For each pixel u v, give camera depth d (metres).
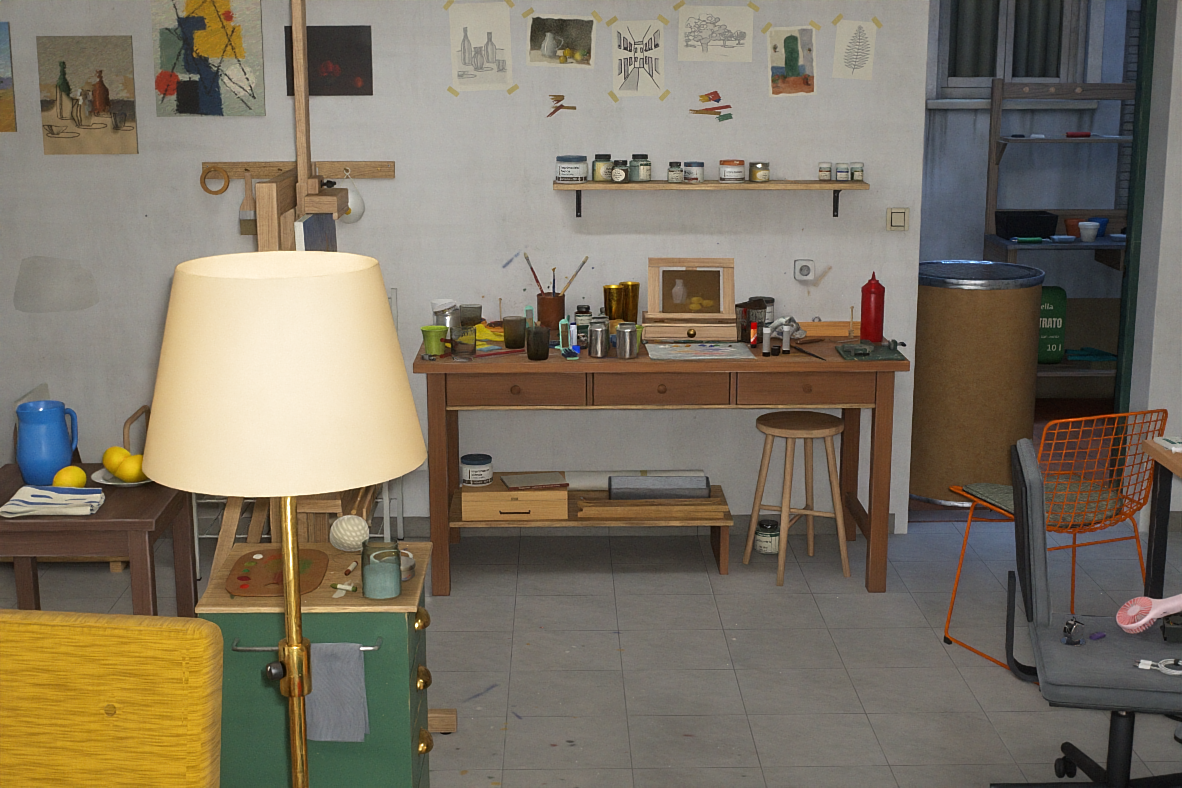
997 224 7.964
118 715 2.696
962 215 8.165
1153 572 4.459
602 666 4.833
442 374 5.271
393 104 5.728
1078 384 8.367
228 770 3.257
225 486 1.918
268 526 6.050
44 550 3.171
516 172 5.789
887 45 5.717
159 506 3.216
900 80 5.745
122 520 3.129
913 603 5.363
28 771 2.707
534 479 5.660
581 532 6.080
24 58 5.665
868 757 4.220
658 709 4.524
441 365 5.224
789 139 5.783
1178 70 5.756
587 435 6.005
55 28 5.645
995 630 5.118
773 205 5.833
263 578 3.328
